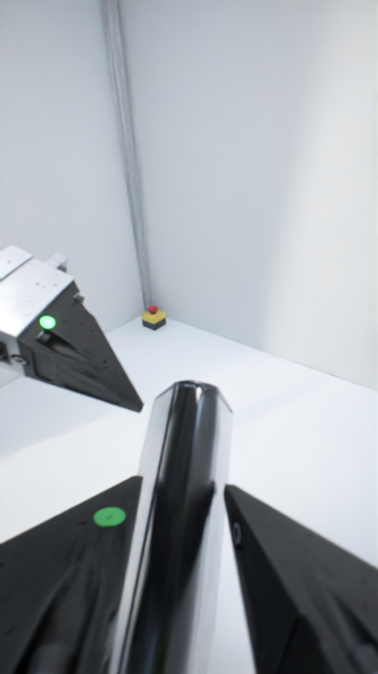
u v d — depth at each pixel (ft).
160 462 0.255
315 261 1.700
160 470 0.244
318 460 1.372
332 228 1.546
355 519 1.113
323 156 1.406
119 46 1.792
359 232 1.470
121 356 2.316
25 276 0.324
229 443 0.384
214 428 0.255
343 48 1.161
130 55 1.808
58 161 1.786
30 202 1.723
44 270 0.345
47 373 0.344
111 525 0.176
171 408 0.278
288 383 1.947
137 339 2.592
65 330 0.328
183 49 1.579
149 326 2.764
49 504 1.188
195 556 0.204
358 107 1.226
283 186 1.605
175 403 0.266
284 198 1.635
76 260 2.155
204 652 0.240
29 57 1.463
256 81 1.429
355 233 1.485
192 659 0.189
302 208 1.597
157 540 0.206
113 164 2.152
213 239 2.123
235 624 0.838
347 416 1.644
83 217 2.082
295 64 1.292
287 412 1.685
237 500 0.245
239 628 0.830
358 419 1.620
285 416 1.654
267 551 0.171
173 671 0.171
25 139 1.583
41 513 1.153
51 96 1.621
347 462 1.357
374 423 1.588
